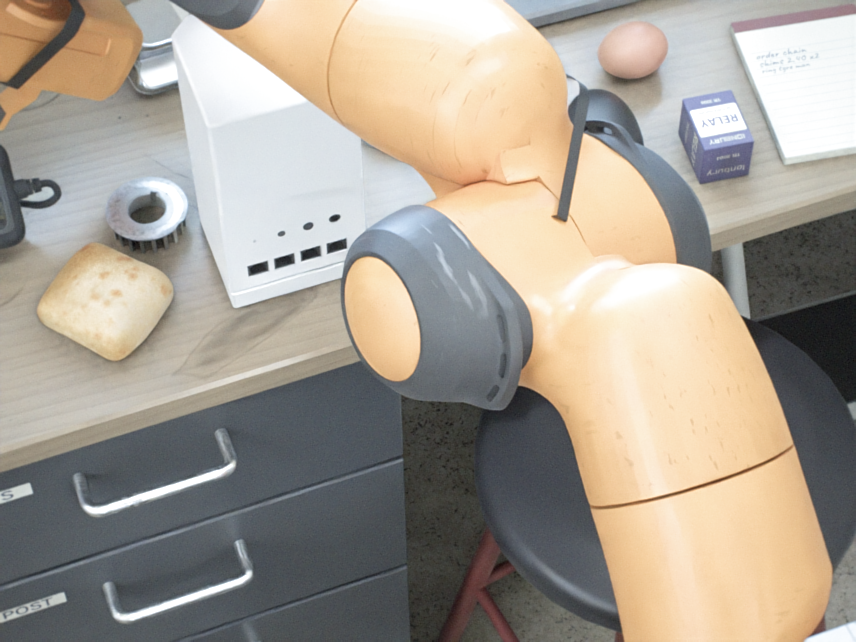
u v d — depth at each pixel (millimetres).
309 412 1557
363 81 1115
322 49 1138
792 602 1015
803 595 1019
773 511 1017
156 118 1621
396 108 1101
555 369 1051
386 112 1108
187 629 1741
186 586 1686
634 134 1565
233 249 1455
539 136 1102
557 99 1105
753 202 1562
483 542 1912
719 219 1552
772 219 1561
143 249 1534
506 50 1082
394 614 1854
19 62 1458
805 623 1020
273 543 1684
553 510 1668
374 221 1555
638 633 1039
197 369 1474
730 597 1009
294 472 1614
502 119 1083
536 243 1067
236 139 1364
